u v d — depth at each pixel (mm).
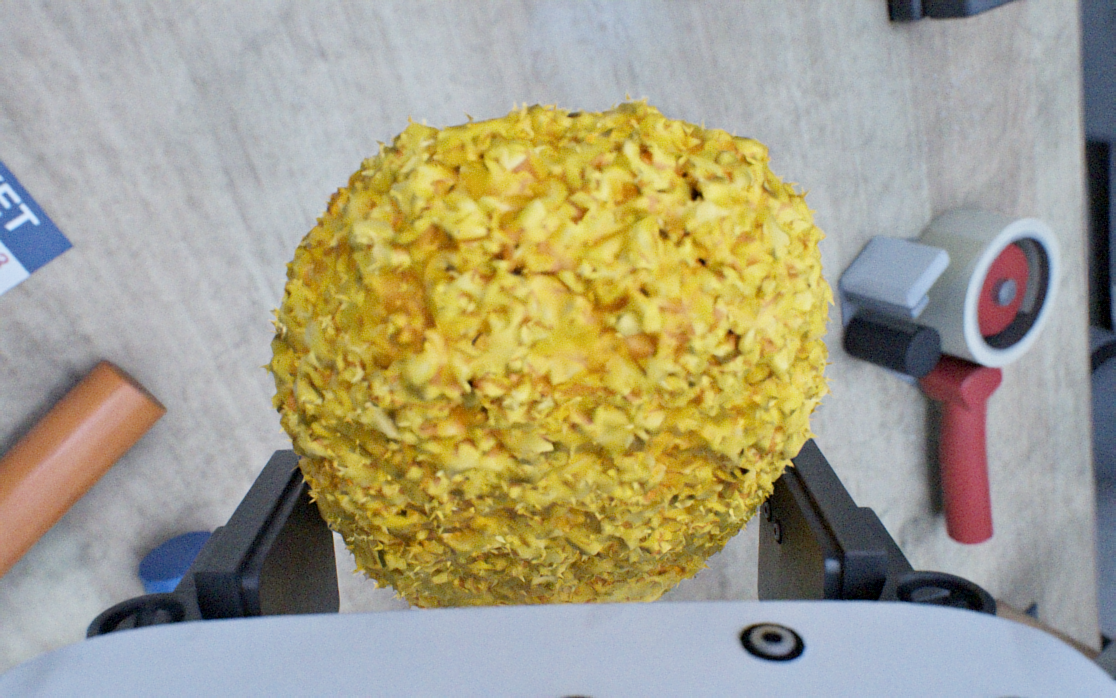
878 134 610
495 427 99
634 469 108
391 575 139
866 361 634
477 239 94
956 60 632
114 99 372
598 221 94
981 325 654
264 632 87
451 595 139
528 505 111
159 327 403
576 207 96
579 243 95
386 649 83
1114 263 2373
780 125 563
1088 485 879
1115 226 2324
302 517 143
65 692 81
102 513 410
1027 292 679
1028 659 81
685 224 94
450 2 435
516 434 103
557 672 79
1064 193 738
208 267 407
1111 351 2247
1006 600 853
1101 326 2610
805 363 118
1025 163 701
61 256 376
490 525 120
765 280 98
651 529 124
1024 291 671
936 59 621
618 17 484
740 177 101
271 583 128
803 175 584
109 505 411
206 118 392
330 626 87
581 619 87
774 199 105
